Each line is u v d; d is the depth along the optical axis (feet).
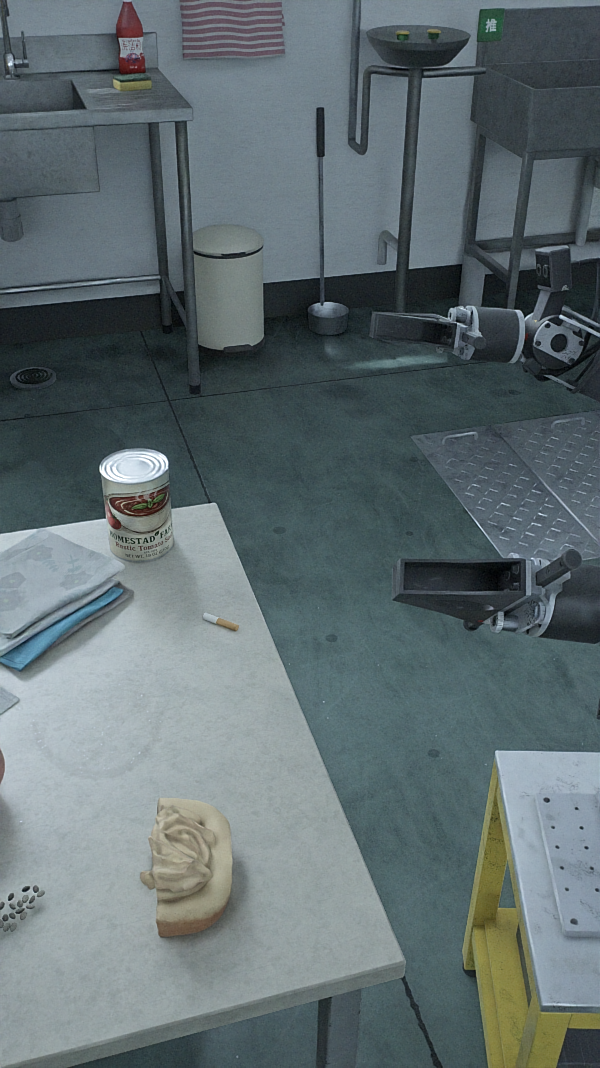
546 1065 3.833
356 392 10.795
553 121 10.521
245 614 3.891
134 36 9.959
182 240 9.809
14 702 3.486
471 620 2.511
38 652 3.635
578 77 11.670
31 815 3.103
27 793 3.172
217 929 2.795
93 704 3.491
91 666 3.645
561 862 4.057
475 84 11.455
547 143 10.635
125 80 9.517
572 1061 4.189
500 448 9.886
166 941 2.764
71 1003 2.617
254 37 10.369
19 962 2.708
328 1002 2.890
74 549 4.108
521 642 7.569
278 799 3.165
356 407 10.524
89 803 3.143
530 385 10.977
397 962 2.722
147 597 3.968
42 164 9.101
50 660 3.668
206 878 2.758
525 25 11.219
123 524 4.053
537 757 4.551
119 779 3.223
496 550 8.510
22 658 3.635
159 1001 2.624
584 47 11.539
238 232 10.999
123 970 2.693
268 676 3.614
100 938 2.769
